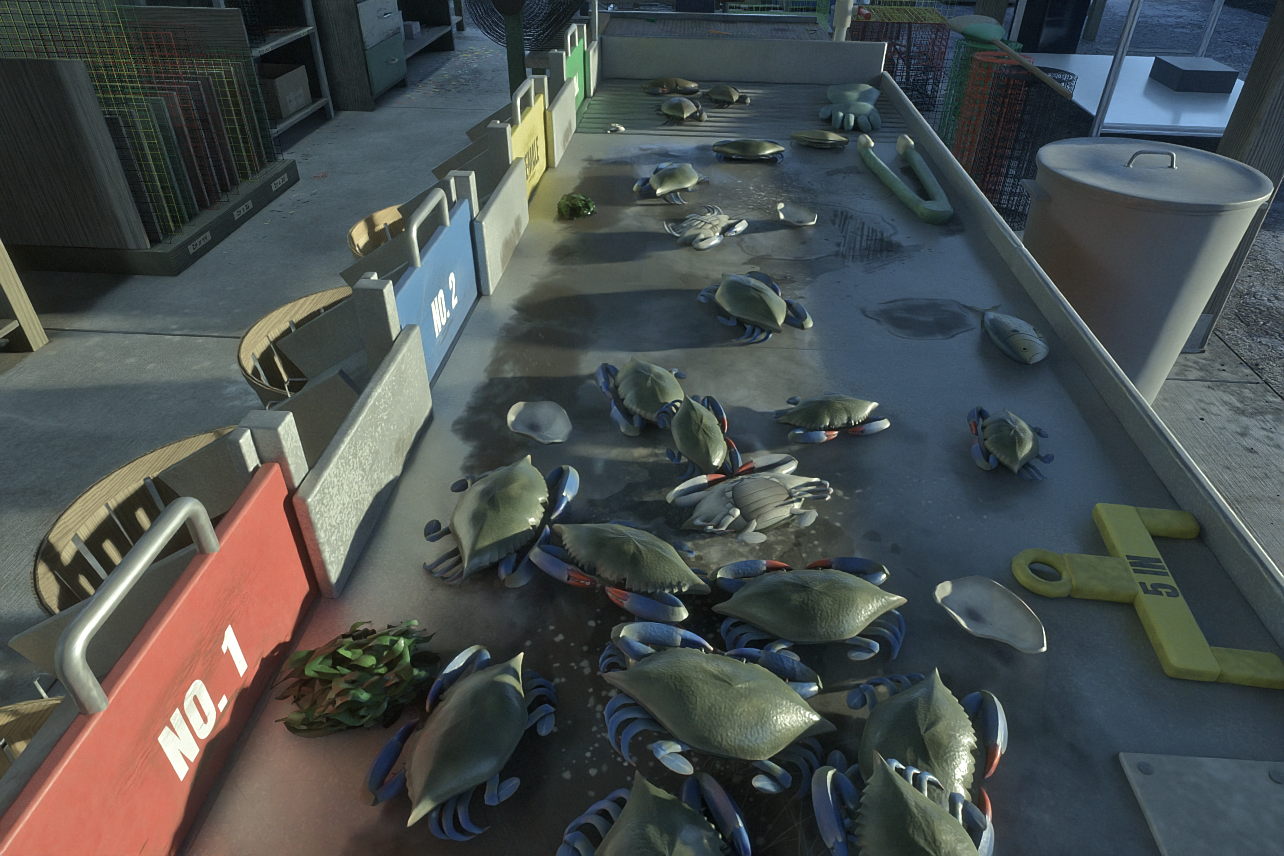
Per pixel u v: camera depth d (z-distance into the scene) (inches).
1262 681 21.94
